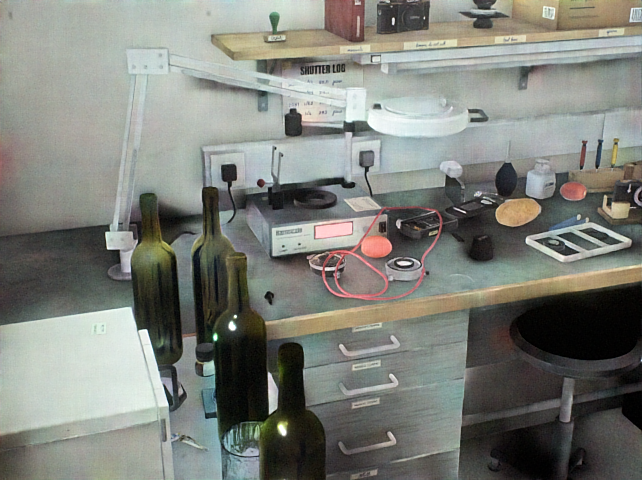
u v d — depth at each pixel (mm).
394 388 1759
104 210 2042
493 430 2706
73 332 1164
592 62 2320
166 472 1038
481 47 1948
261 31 2002
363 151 2124
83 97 1930
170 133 2023
